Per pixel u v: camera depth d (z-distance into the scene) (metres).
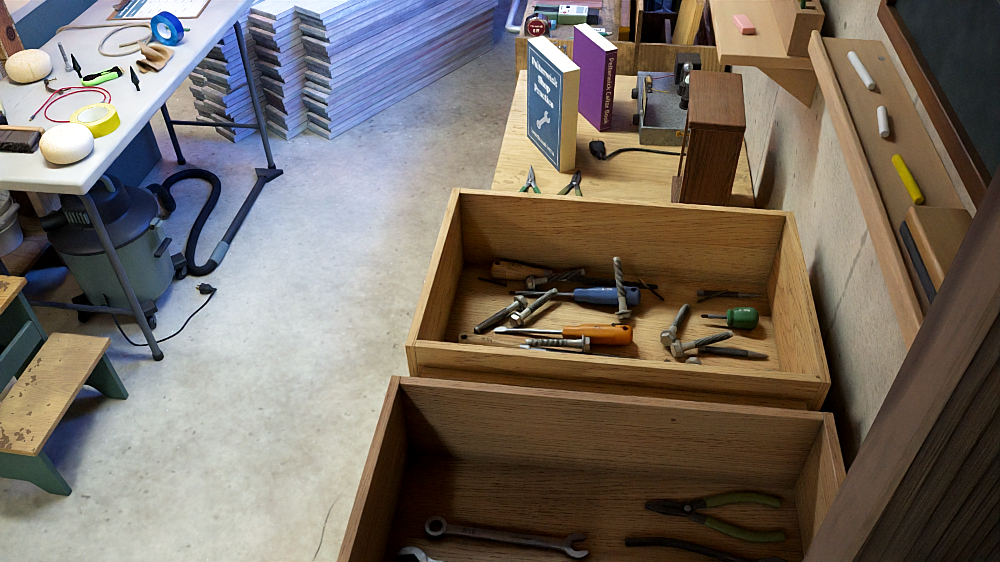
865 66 0.875
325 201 3.054
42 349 2.178
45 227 2.337
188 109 3.597
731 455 0.918
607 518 0.926
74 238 2.333
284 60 3.184
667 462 0.943
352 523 0.774
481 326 1.147
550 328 1.156
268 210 3.018
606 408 0.888
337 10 3.094
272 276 2.739
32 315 2.142
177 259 2.686
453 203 1.154
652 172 1.671
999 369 0.138
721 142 1.353
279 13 3.068
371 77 3.401
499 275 1.222
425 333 1.007
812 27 1.106
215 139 3.401
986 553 0.177
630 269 1.230
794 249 1.066
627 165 1.692
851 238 0.989
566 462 0.969
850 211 1.000
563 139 1.621
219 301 2.650
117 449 2.209
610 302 1.176
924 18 0.786
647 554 0.892
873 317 0.890
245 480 2.130
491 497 0.950
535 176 1.667
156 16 2.369
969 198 0.677
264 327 2.557
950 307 0.144
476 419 0.932
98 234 2.108
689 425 0.890
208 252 2.841
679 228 1.163
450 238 1.130
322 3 3.104
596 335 1.113
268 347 2.491
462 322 1.169
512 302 1.198
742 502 0.938
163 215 3.009
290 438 2.231
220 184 3.115
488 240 1.229
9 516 2.050
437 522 0.924
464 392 0.901
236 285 2.708
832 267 1.058
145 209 2.438
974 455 0.154
